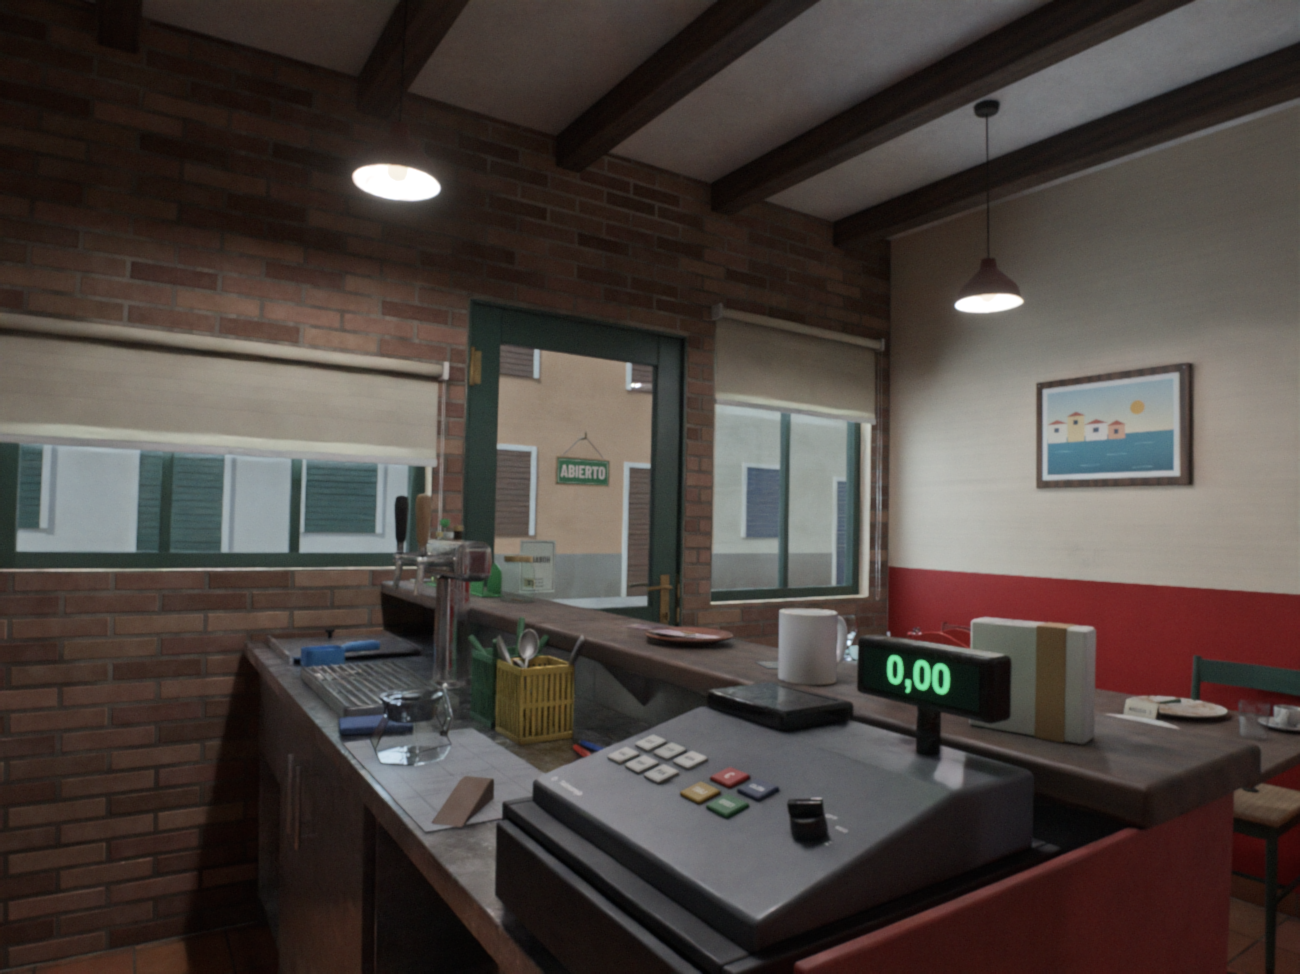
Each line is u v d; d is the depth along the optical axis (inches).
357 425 105.15
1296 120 104.97
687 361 135.62
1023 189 125.29
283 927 76.55
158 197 93.43
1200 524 114.29
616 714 65.28
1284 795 97.40
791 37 95.90
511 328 118.73
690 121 117.44
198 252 95.70
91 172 89.56
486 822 41.12
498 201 117.30
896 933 19.77
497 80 107.11
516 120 118.13
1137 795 26.73
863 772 28.39
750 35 87.47
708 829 26.49
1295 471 104.49
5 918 83.87
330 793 60.36
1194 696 110.06
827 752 30.48
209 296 96.34
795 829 24.82
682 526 134.60
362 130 106.62
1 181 84.82
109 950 89.20
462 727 59.92
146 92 92.62
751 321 141.02
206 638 95.64
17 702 85.10
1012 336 140.89
